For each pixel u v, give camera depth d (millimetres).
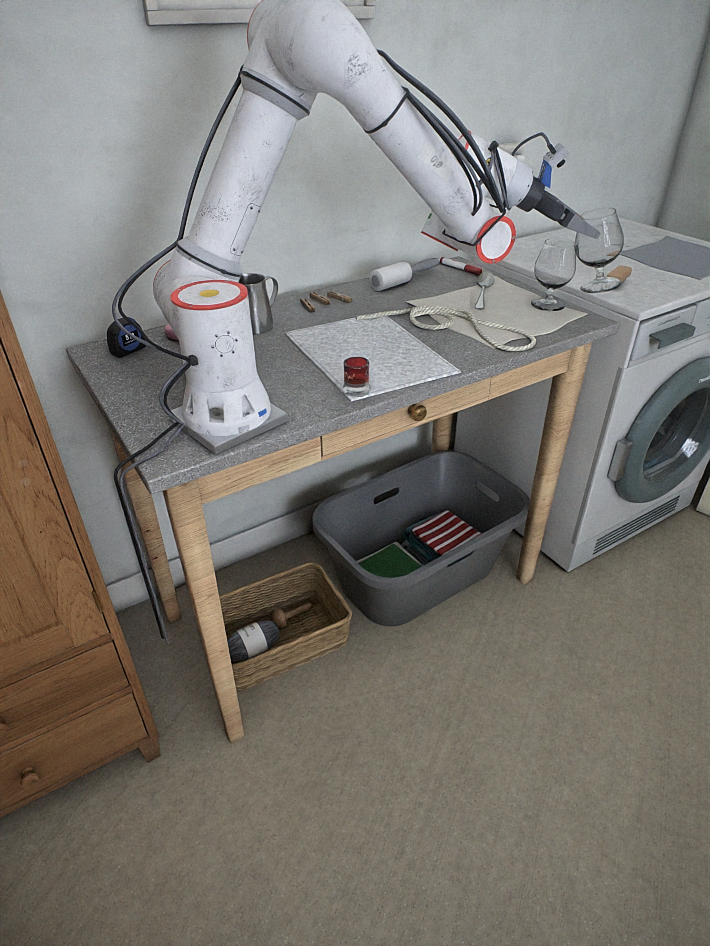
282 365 1271
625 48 1807
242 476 1124
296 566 1818
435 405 1298
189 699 1622
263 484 1920
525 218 1935
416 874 1292
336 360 1277
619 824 1365
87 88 1183
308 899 1258
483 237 1070
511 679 1658
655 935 1203
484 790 1427
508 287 1594
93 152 1241
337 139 1491
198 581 1184
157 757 1496
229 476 1109
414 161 958
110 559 1759
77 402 1480
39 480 980
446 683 1650
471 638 1765
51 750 1292
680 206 2199
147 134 1275
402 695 1624
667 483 1891
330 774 1461
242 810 1398
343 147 1509
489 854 1320
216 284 998
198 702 1614
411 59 1488
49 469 988
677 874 1286
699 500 2233
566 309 1479
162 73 1235
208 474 1024
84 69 1166
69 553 1076
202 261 1025
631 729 1541
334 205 1573
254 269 1547
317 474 2020
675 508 2135
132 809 1403
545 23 1628
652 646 1736
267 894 1266
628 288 1555
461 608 1852
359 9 1351
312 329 1398
